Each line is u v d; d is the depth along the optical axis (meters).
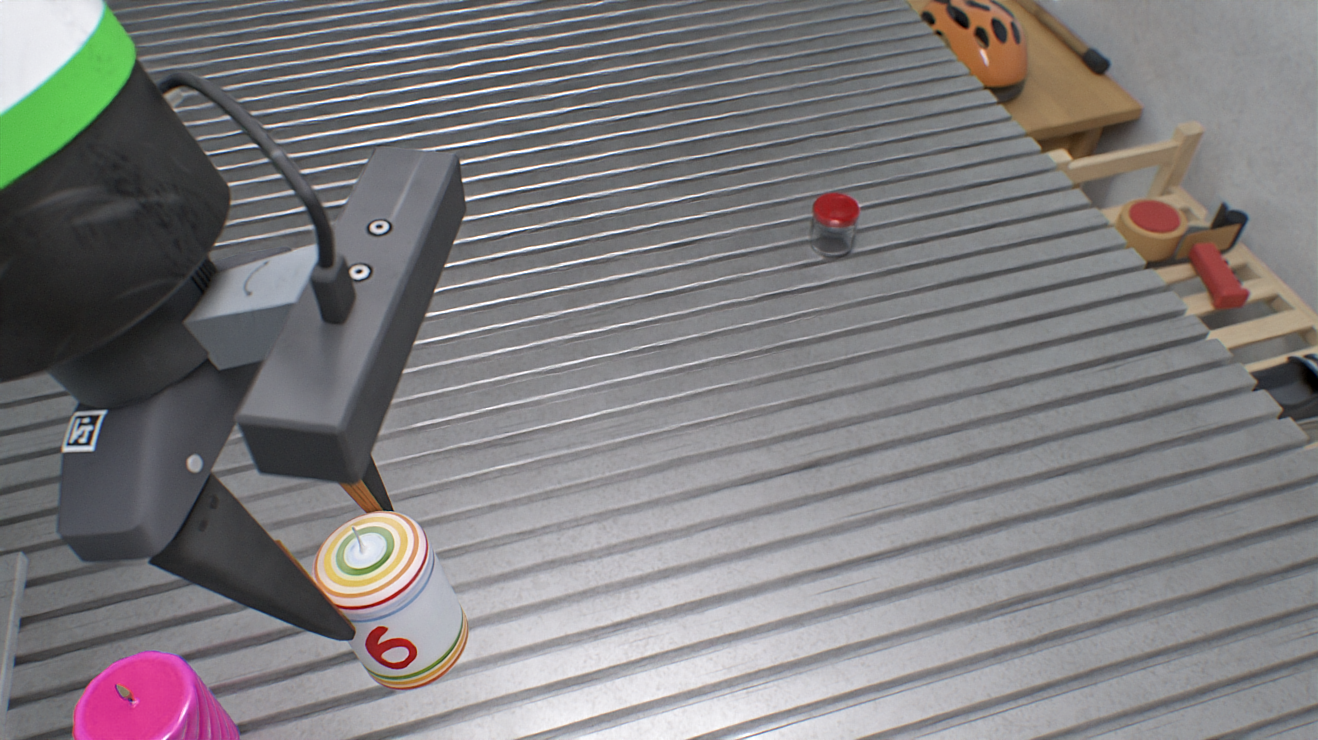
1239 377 0.918
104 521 0.319
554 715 0.714
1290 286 1.588
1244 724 0.706
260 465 0.288
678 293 1.008
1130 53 1.804
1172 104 1.736
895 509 0.828
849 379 0.921
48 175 0.266
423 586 0.439
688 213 1.079
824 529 0.817
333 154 1.155
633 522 0.821
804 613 0.766
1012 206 1.082
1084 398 0.916
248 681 0.738
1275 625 0.768
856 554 0.799
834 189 1.106
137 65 0.299
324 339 0.293
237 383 0.359
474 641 0.752
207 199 0.312
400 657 0.452
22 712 0.720
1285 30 1.492
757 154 1.148
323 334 0.294
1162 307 0.979
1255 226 1.626
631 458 0.864
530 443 0.875
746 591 0.784
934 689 0.724
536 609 0.780
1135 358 0.935
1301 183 1.526
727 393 0.911
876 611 0.766
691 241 1.055
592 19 1.357
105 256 0.283
